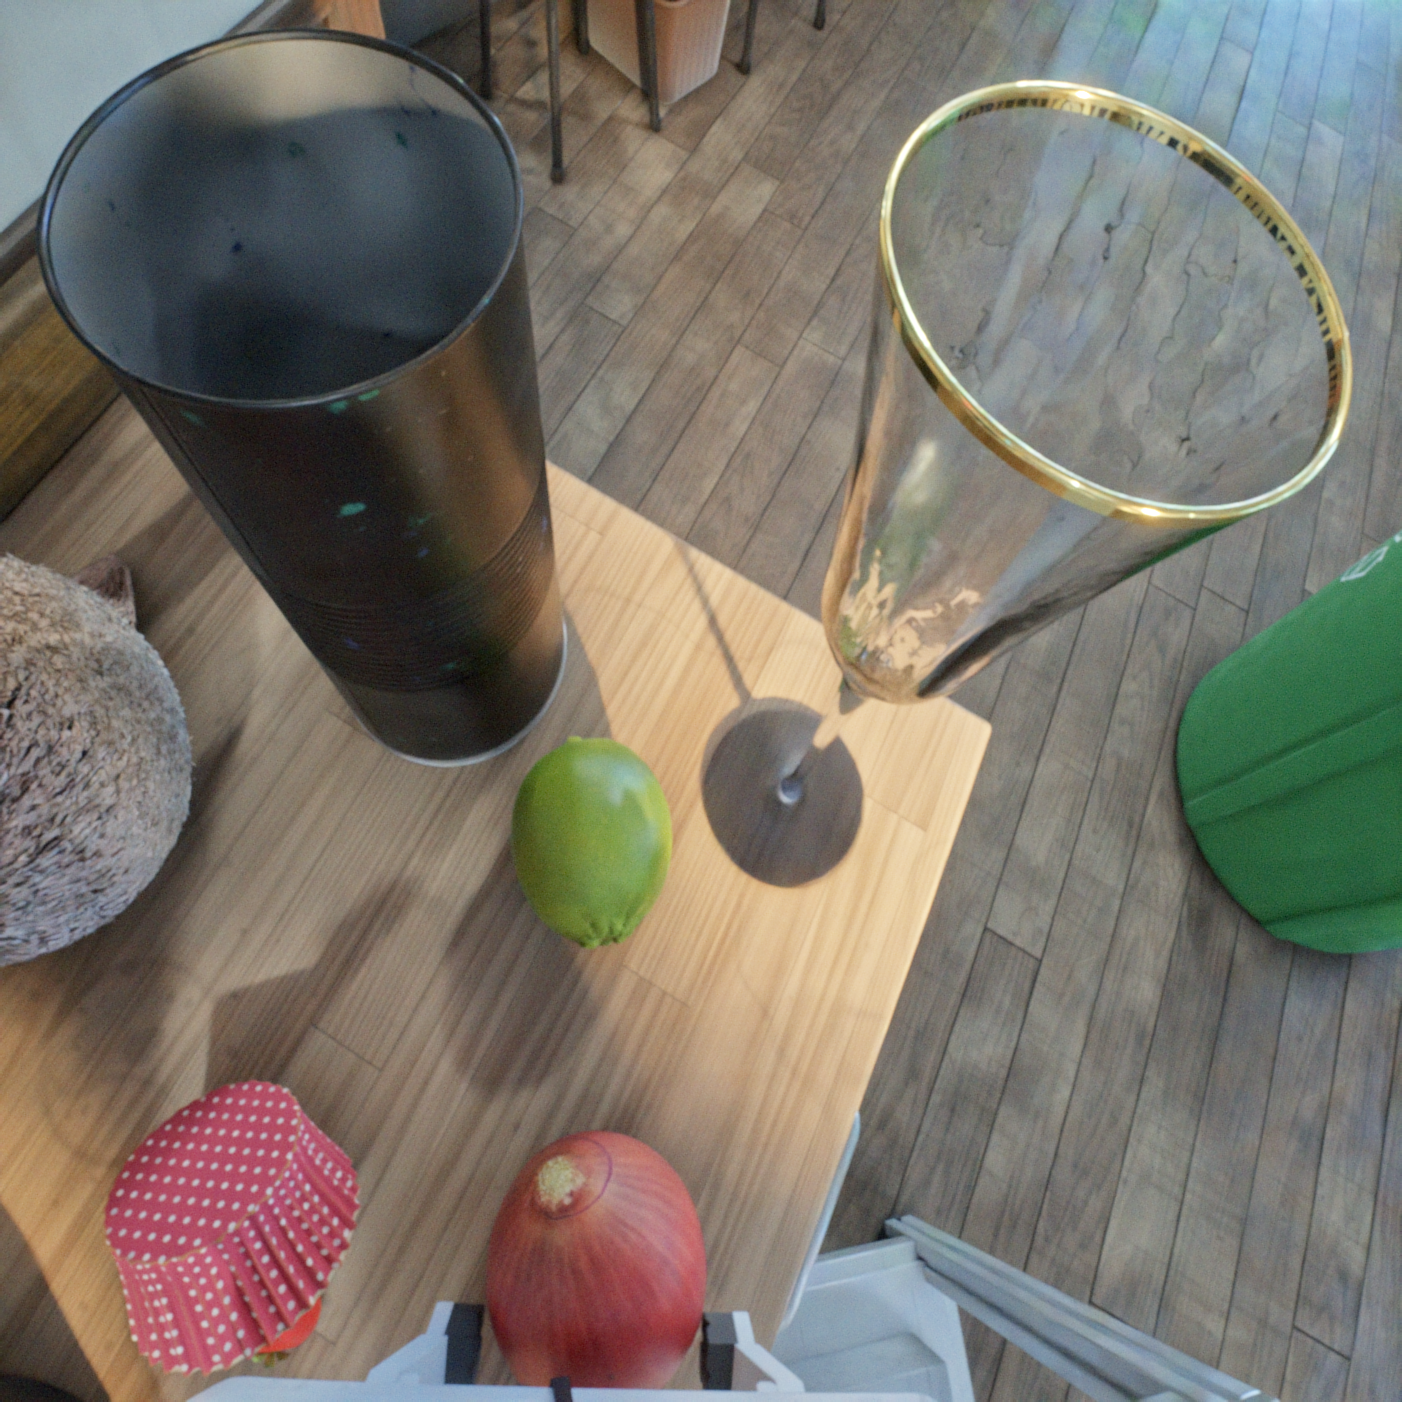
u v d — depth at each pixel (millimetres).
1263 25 2154
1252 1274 1109
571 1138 250
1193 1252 1108
